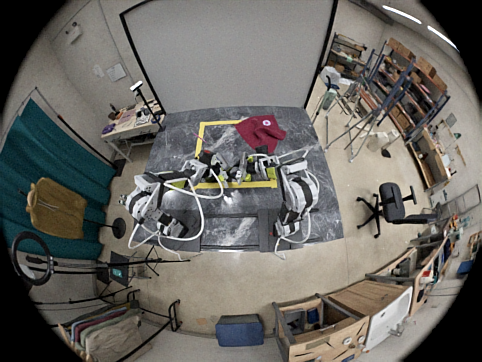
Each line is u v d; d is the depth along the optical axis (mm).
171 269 1286
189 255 1374
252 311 1075
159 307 1035
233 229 706
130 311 543
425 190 1462
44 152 498
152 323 869
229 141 960
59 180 756
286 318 892
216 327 823
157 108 1385
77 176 1026
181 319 989
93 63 760
